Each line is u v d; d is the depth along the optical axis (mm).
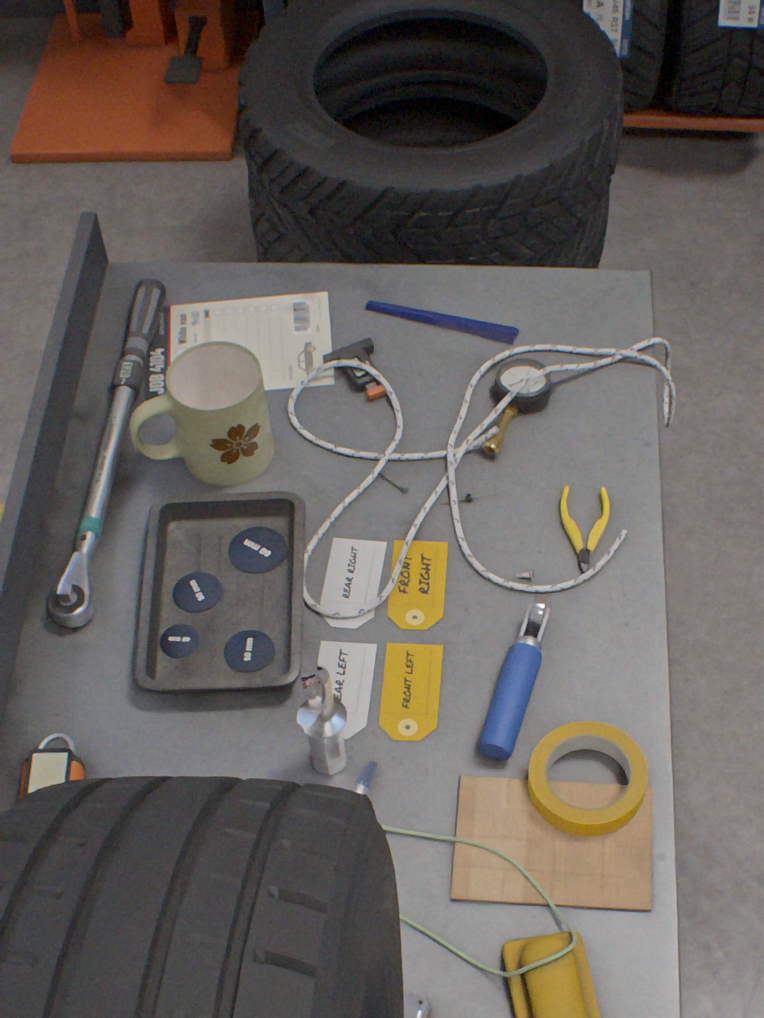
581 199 2454
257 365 1572
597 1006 1329
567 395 1709
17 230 3125
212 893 675
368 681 1516
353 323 1767
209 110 3275
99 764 1470
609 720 1494
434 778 1462
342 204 2353
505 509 1626
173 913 670
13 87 3378
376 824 843
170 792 775
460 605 1563
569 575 1583
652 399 1706
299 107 2400
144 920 657
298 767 1468
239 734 1487
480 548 1600
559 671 1523
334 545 1601
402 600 1565
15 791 1455
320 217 2398
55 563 1592
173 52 3388
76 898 668
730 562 2681
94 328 1766
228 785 822
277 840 720
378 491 1639
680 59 2868
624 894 1396
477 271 1811
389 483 1644
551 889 1398
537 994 1309
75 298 1687
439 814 1443
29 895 671
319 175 2332
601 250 2723
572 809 1411
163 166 3224
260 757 1474
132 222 3132
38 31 3490
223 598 1565
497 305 1781
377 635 1545
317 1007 639
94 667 1526
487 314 1774
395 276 1806
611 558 1594
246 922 669
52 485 1634
